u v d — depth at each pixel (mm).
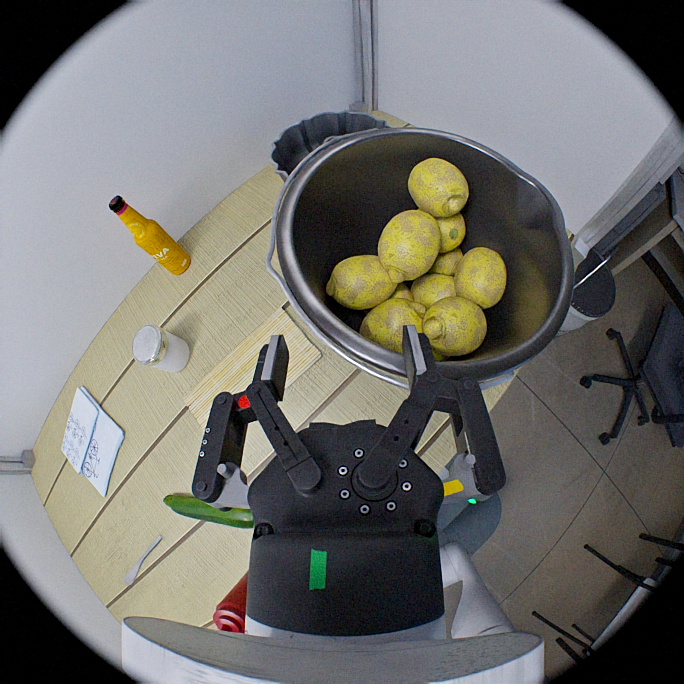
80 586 313
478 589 318
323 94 529
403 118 616
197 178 485
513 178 286
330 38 394
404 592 61
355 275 350
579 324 859
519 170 277
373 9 336
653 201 602
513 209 314
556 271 252
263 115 477
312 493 104
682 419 466
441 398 138
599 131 276
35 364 385
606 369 1066
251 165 565
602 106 232
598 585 725
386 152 328
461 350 324
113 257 445
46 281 332
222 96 376
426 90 491
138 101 268
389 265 331
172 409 461
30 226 246
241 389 456
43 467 435
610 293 767
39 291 327
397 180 376
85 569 357
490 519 708
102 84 195
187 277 531
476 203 363
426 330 323
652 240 665
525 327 264
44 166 209
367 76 518
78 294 417
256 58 349
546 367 1104
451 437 420
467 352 333
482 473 101
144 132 322
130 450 443
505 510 957
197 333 496
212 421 132
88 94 189
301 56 401
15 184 178
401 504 99
